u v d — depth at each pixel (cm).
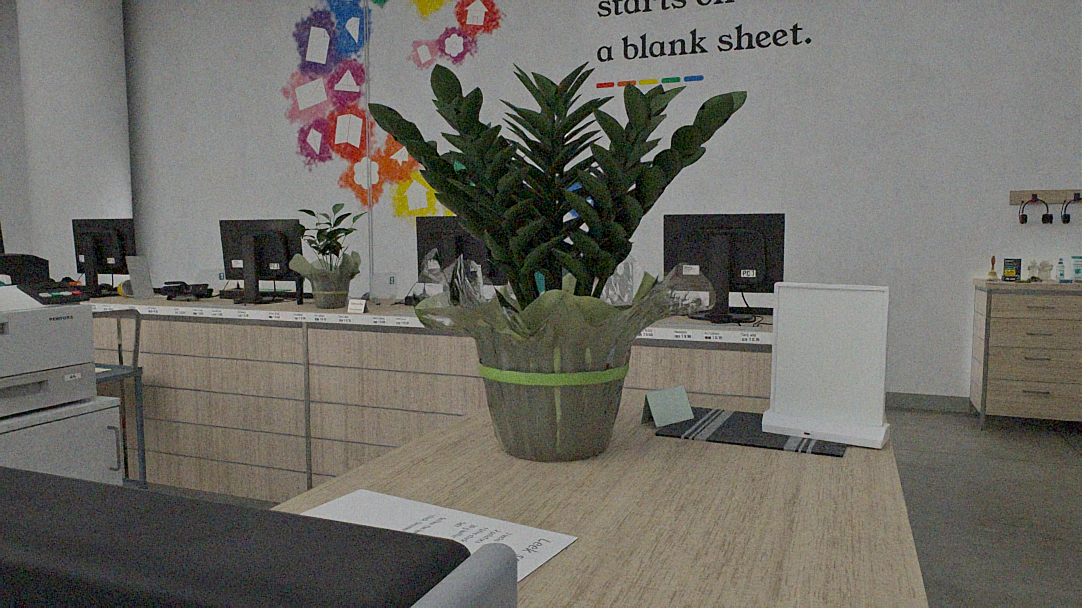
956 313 540.2
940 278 542.0
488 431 121.0
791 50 565.4
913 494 372.5
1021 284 476.8
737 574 70.1
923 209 542.3
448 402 297.4
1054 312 472.8
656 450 110.2
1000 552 304.6
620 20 610.0
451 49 666.2
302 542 21.1
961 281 537.4
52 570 20.8
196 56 770.1
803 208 571.6
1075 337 469.9
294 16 723.0
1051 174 512.5
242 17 745.2
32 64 725.5
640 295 112.2
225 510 23.5
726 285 281.3
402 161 693.4
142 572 19.8
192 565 19.7
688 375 261.9
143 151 806.8
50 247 739.1
